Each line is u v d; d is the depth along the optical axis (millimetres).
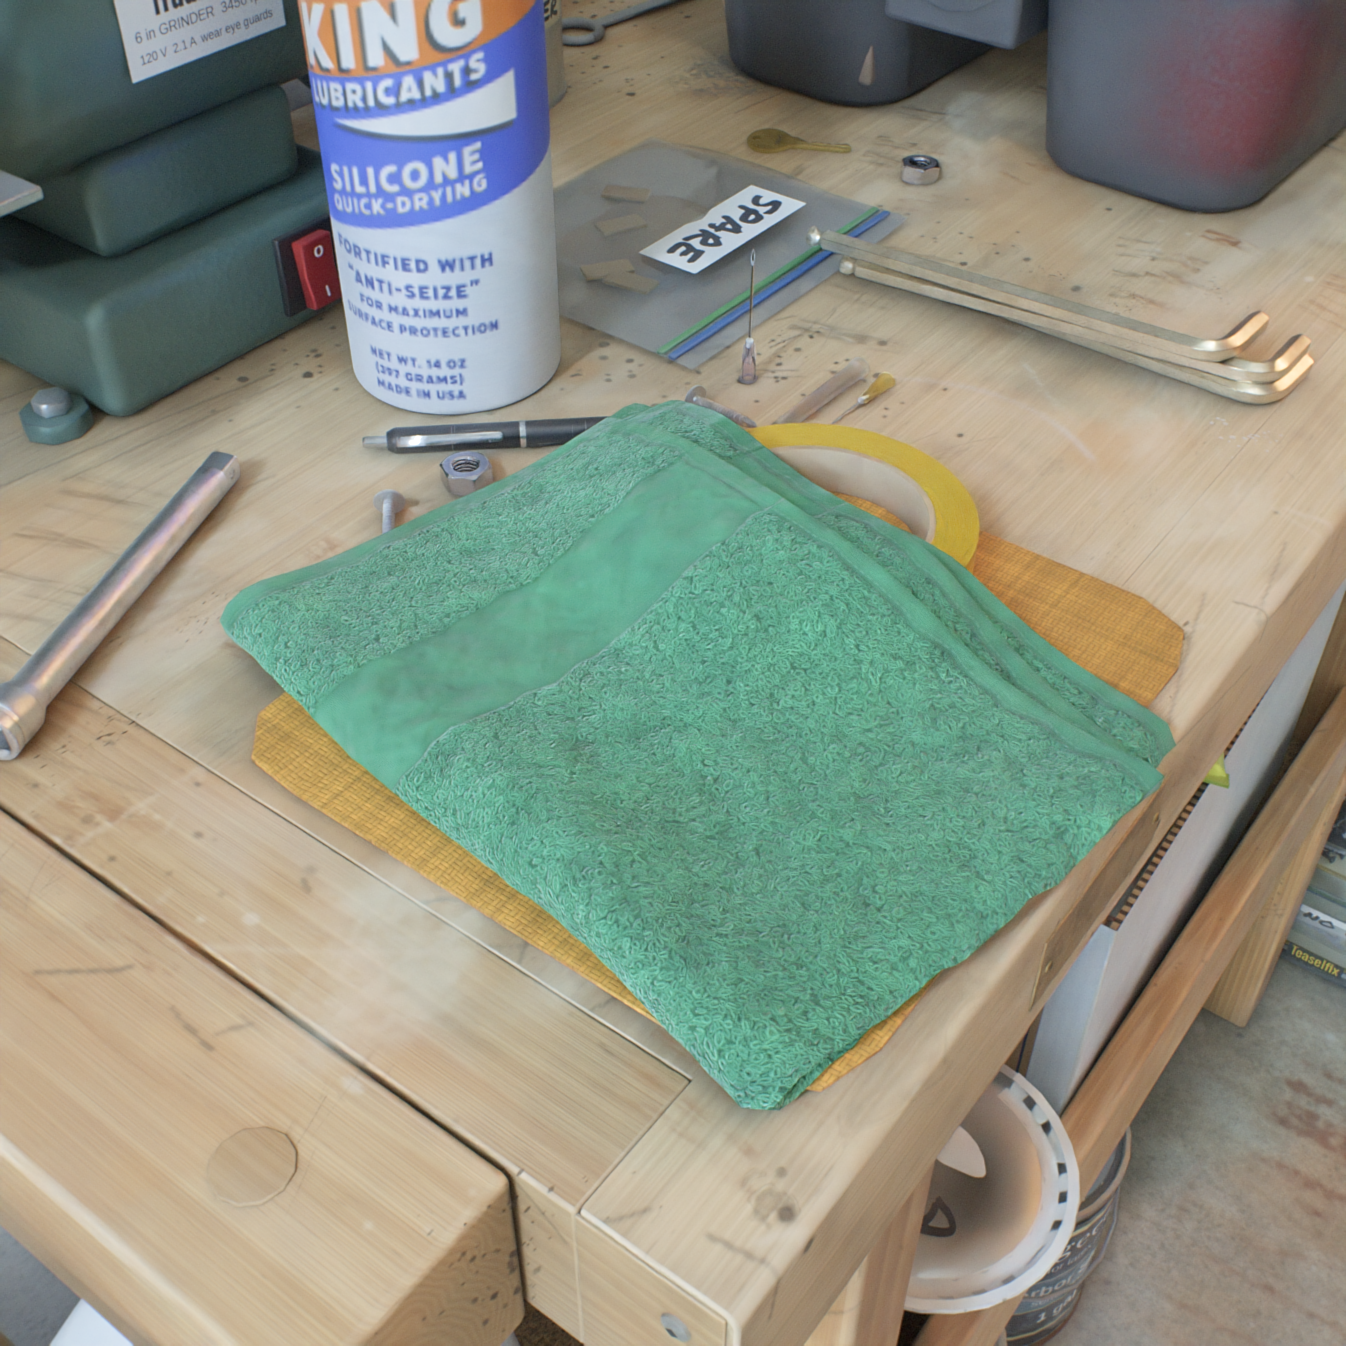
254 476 582
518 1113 384
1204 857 980
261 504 569
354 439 600
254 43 587
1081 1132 868
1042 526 562
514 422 592
